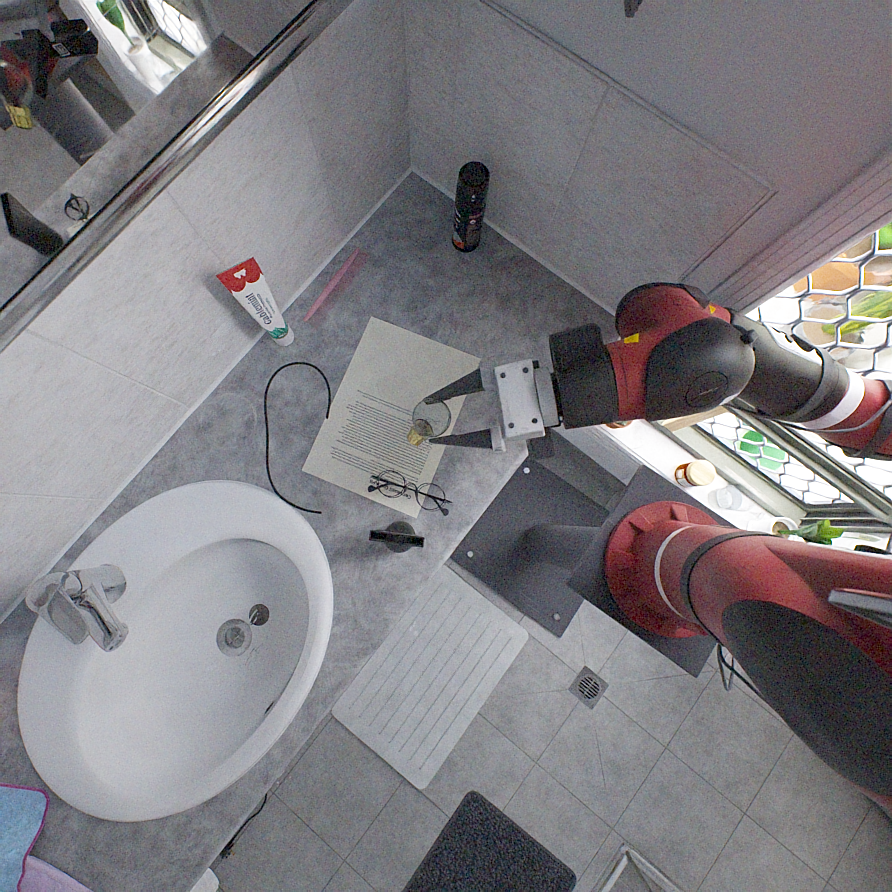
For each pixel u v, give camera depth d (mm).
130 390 575
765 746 1331
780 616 364
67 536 663
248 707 725
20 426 478
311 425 706
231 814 618
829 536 923
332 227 704
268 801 1313
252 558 763
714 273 559
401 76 609
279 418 708
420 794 1314
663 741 1335
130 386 571
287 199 584
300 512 684
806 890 1271
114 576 639
